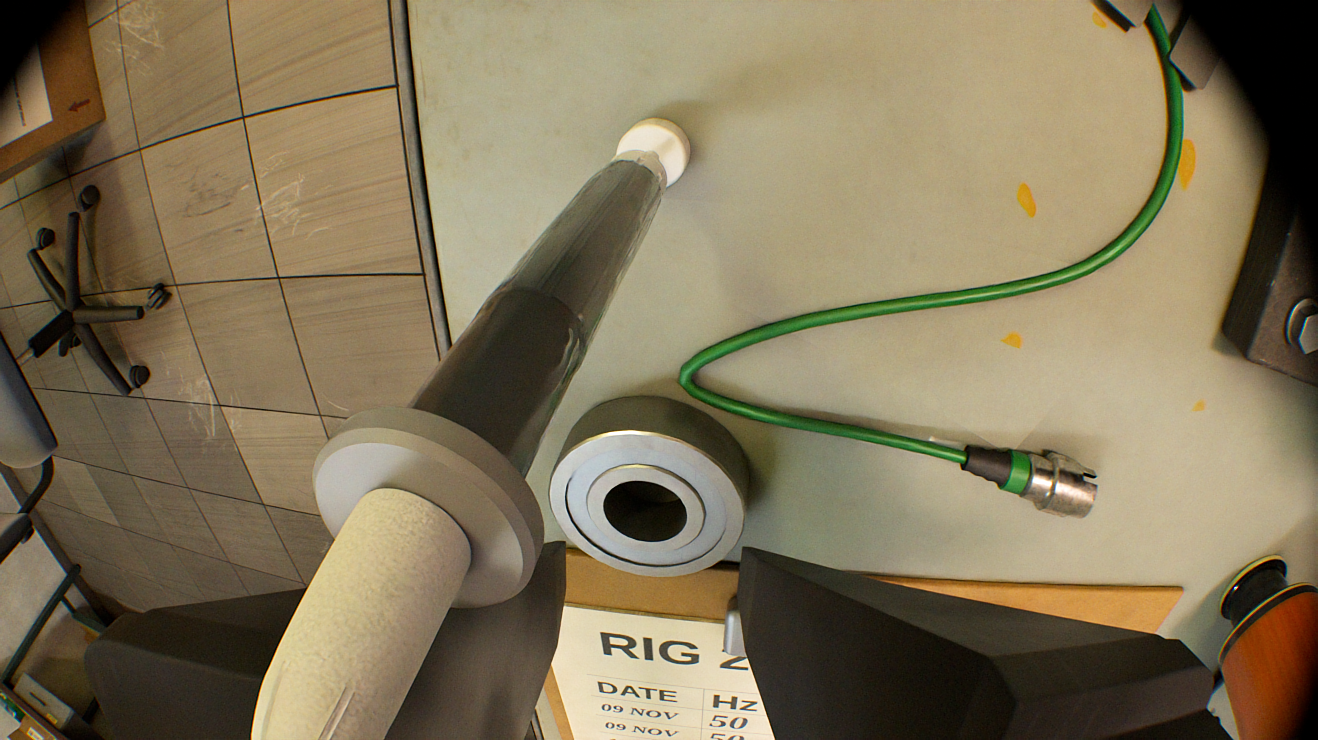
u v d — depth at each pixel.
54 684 2.282
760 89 0.100
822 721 0.076
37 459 0.944
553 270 0.056
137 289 1.188
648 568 0.166
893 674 0.059
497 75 0.106
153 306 1.158
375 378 1.227
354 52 0.795
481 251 0.133
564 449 0.150
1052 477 0.127
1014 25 0.078
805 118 0.101
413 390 1.228
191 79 0.832
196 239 1.071
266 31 0.770
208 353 1.275
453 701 0.065
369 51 0.792
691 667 0.211
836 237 0.115
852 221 0.112
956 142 0.097
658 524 0.164
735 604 0.180
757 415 0.143
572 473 0.151
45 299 1.269
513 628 0.085
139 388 1.415
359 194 0.965
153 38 0.768
